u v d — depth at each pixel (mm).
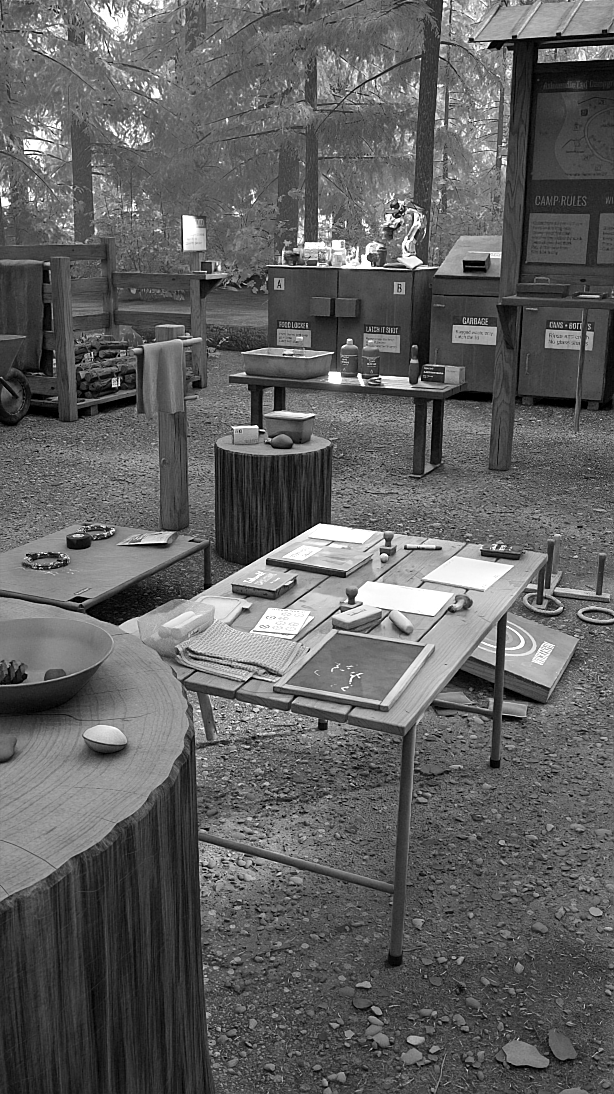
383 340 8097
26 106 21137
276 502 3987
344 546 2543
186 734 1127
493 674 2960
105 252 8490
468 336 7853
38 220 21377
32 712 1169
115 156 24677
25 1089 895
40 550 3619
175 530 4527
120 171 24779
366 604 2147
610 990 1834
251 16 18295
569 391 7647
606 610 3607
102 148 24640
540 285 5187
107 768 1051
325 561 2380
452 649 1931
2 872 881
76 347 7703
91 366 7640
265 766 2573
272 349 6090
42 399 7209
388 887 1859
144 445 6284
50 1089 918
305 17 18073
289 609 2123
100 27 19338
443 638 1982
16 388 6844
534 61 5150
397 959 1875
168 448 4433
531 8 5012
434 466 5759
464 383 5653
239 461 3976
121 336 9342
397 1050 1691
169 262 20705
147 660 1311
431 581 2290
